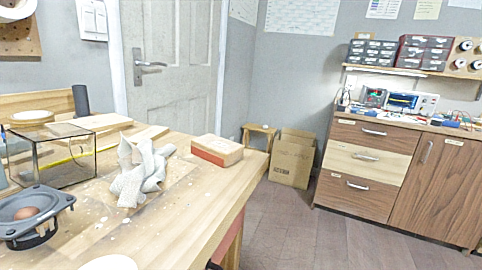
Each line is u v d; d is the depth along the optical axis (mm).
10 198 237
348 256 1338
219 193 349
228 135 1965
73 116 623
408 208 1440
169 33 1034
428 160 1323
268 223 1547
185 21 1116
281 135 2184
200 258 249
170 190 345
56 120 591
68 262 219
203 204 320
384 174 1438
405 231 1549
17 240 220
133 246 243
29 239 224
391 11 1657
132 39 851
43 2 575
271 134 2085
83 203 300
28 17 534
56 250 230
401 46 1482
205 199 331
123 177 313
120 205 273
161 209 302
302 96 2081
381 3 1666
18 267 208
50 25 600
